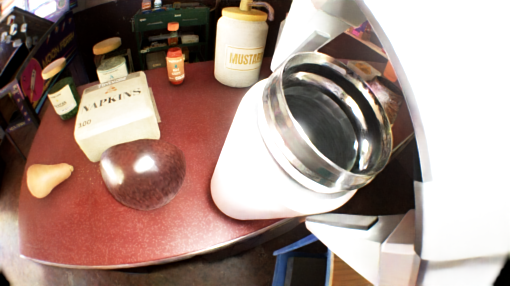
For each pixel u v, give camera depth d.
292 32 0.061
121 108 0.268
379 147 0.059
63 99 0.280
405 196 1.318
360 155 0.067
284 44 0.068
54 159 0.235
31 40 0.669
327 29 0.055
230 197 0.098
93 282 0.502
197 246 0.216
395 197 1.309
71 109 0.312
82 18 1.258
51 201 0.174
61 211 0.174
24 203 0.129
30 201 0.143
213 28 2.251
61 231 0.149
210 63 0.595
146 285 0.645
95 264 0.143
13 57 0.471
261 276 0.829
